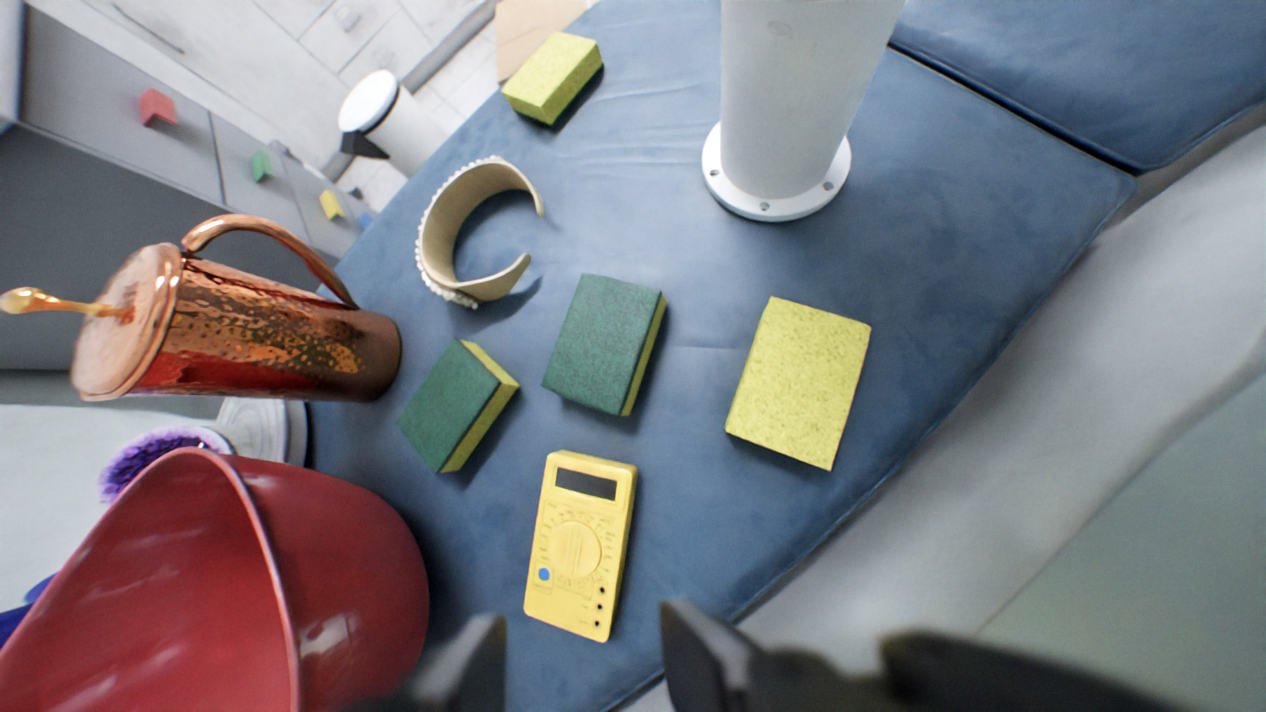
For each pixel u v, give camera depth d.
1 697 0.172
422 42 1.390
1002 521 0.142
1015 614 0.097
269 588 0.256
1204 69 0.189
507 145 0.351
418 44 1.385
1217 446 0.091
